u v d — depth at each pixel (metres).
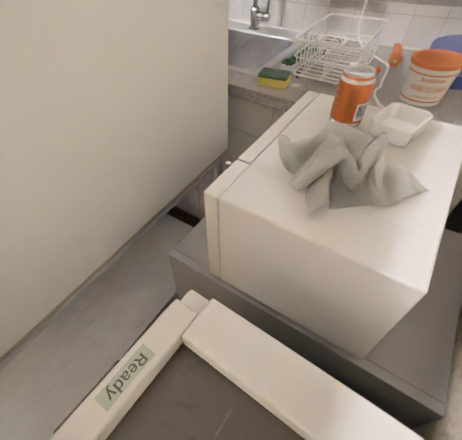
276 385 0.342
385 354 0.596
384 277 0.413
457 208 1.055
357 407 0.326
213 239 0.612
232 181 0.548
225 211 0.528
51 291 0.655
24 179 0.507
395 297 0.424
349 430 0.313
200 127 0.888
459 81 0.904
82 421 0.324
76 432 0.318
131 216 0.784
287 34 1.306
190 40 0.709
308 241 0.455
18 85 0.445
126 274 1.305
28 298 0.611
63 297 0.693
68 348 1.097
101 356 1.075
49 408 0.972
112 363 1.058
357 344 0.549
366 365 0.583
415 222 0.468
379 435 0.310
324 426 0.315
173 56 0.683
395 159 0.574
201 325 0.392
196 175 0.978
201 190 1.525
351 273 0.444
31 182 0.520
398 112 0.652
